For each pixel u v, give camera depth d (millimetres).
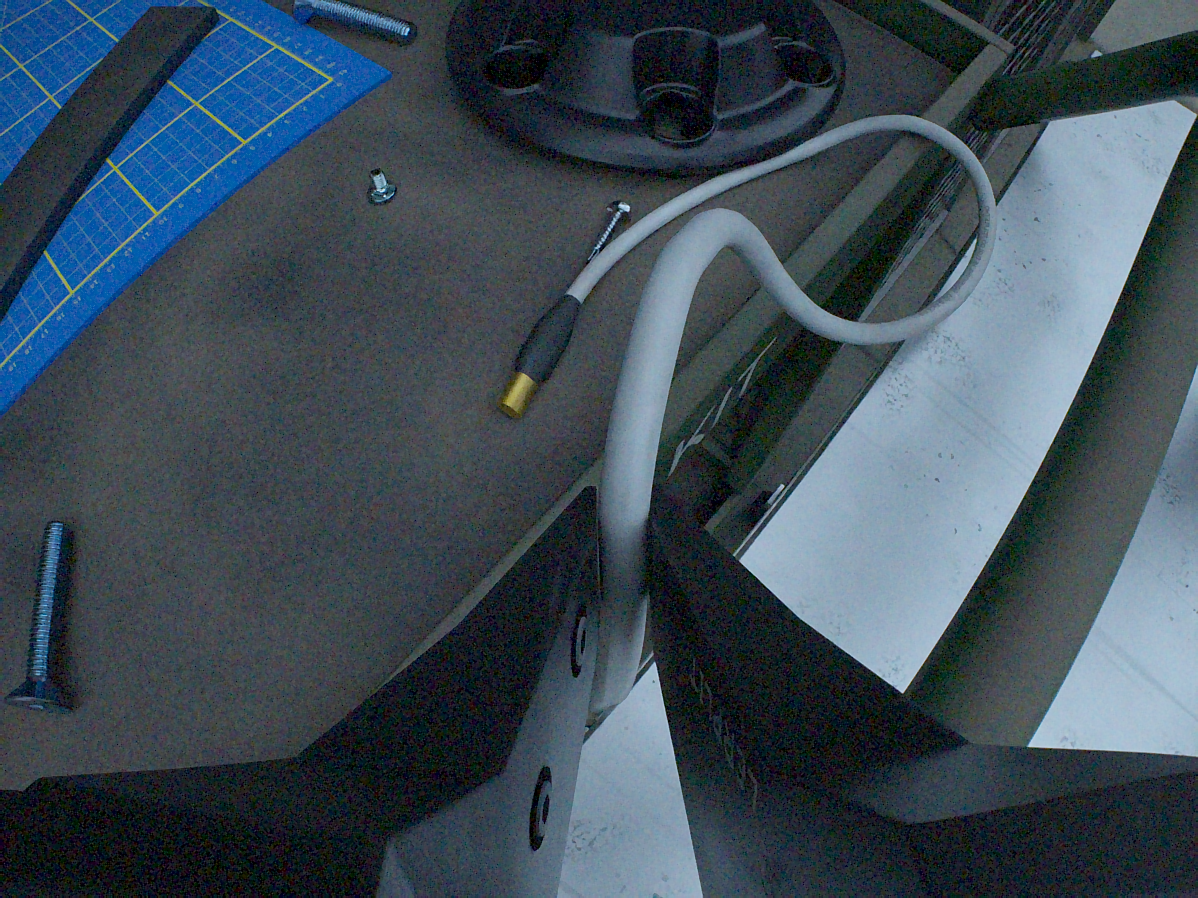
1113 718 192
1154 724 191
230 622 213
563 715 74
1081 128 294
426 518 227
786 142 272
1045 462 131
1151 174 285
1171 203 153
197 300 257
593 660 94
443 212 272
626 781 189
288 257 264
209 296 258
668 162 265
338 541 224
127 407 240
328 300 257
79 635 208
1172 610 205
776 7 275
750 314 224
